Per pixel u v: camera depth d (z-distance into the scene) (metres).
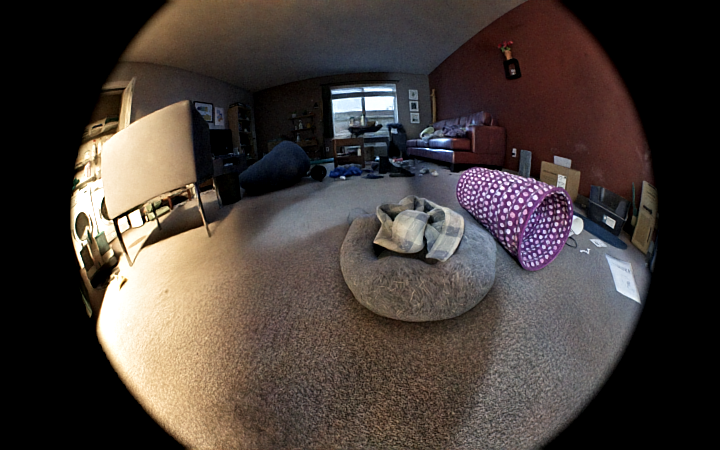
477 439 0.065
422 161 3.252
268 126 4.228
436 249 0.321
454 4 0.928
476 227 0.409
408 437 0.104
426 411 0.142
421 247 0.315
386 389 0.189
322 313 0.347
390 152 4.305
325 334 0.297
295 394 0.174
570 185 0.816
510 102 1.532
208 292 0.366
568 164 0.922
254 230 0.765
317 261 0.532
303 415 0.140
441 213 0.376
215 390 0.129
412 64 3.228
